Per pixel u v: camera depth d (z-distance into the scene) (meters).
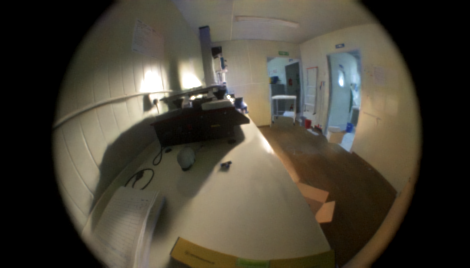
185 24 0.931
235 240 0.153
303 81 2.649
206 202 0.247
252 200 0.241
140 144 0.458
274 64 4.182
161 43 0.555
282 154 1.871
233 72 2.510
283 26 1.328
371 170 0.857
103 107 0.208
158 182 0.315
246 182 0.300
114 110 0.276
